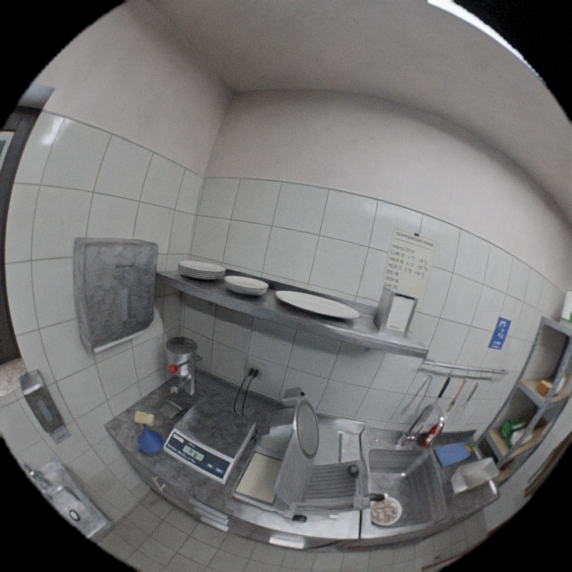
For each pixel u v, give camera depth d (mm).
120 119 326
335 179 726
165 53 275
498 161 485
